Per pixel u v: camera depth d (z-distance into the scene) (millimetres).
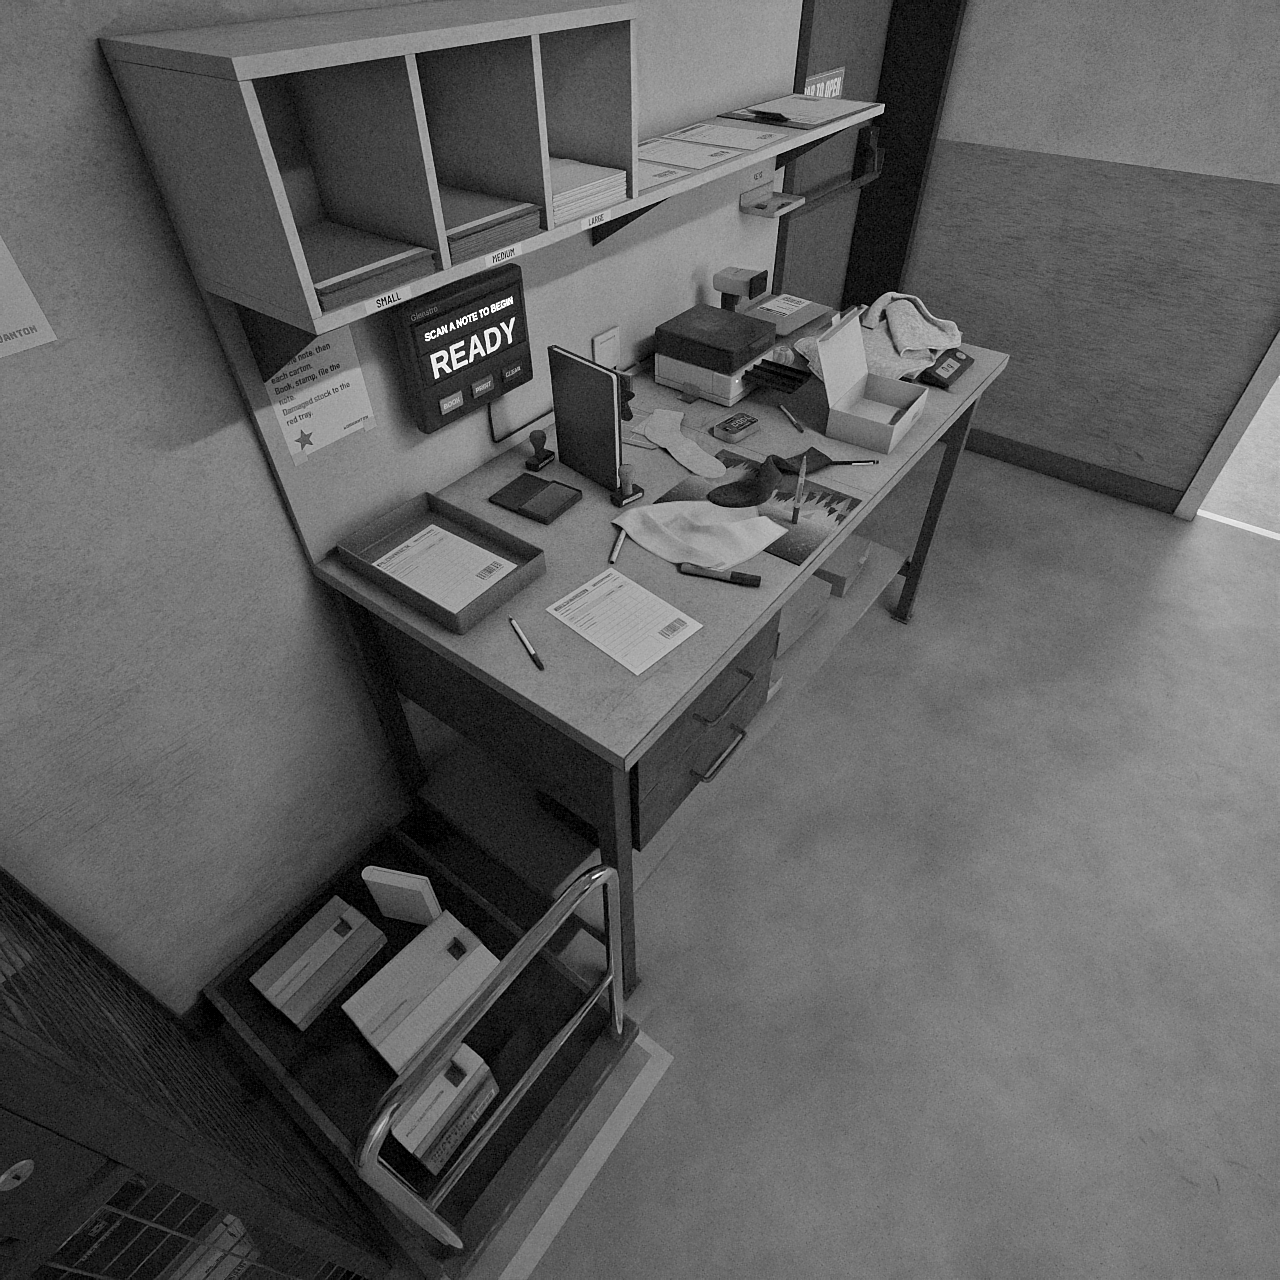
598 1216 1379
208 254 932
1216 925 1758
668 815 1316
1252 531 2839
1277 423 3415
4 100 782
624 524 1366
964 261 2873
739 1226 1367
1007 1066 1550
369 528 1322
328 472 1254
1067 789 2029
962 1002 1641
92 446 980
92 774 1170
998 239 2763
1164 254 2497
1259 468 3150
